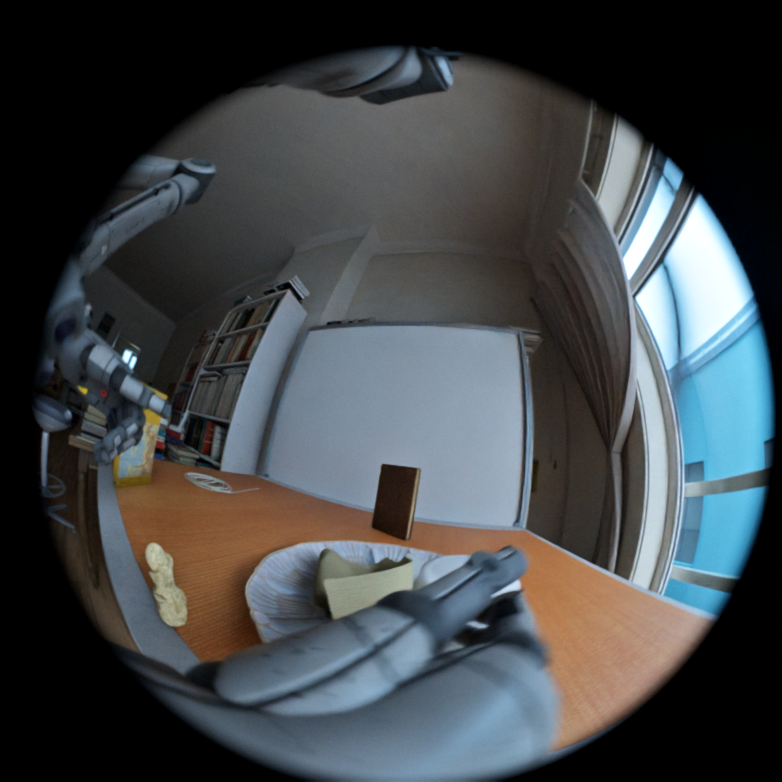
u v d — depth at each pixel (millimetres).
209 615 71
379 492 554
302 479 922
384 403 955
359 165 967
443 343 992
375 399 968
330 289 1503
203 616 65
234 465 935
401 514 489
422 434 884
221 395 1003
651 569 279
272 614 103
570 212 599
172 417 1611
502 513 733
